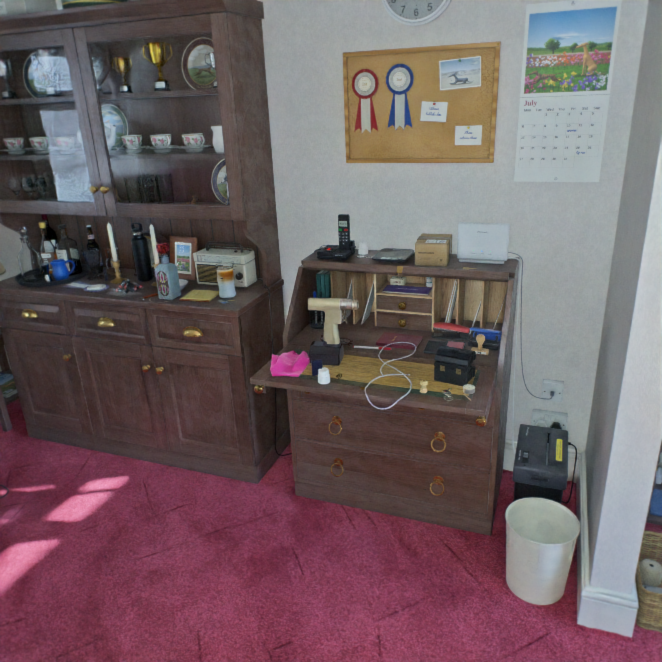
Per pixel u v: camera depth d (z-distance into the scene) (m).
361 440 2.391
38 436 3.166
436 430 2.250
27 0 2.434
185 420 2.731
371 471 2.431
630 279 1.659
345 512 2.509
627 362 1.590
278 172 2.607
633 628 1.915
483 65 2.157
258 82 2.383
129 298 2.582
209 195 2.720
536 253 2.344
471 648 1.875
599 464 1.961
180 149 2.644
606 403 1.940
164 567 2.258
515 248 2.366
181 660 1.879
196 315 2.483
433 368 2.076
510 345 2.326
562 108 2.124
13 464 2.956
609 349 2.017
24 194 2.990
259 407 2.676
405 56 2.240
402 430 2.304
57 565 2.292
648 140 1.583
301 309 2.443
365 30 2.266
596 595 1.869
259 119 2.420
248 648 1.910
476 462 2.239
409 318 2.407
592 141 2.129
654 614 1.872
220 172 2.639
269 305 2.671
